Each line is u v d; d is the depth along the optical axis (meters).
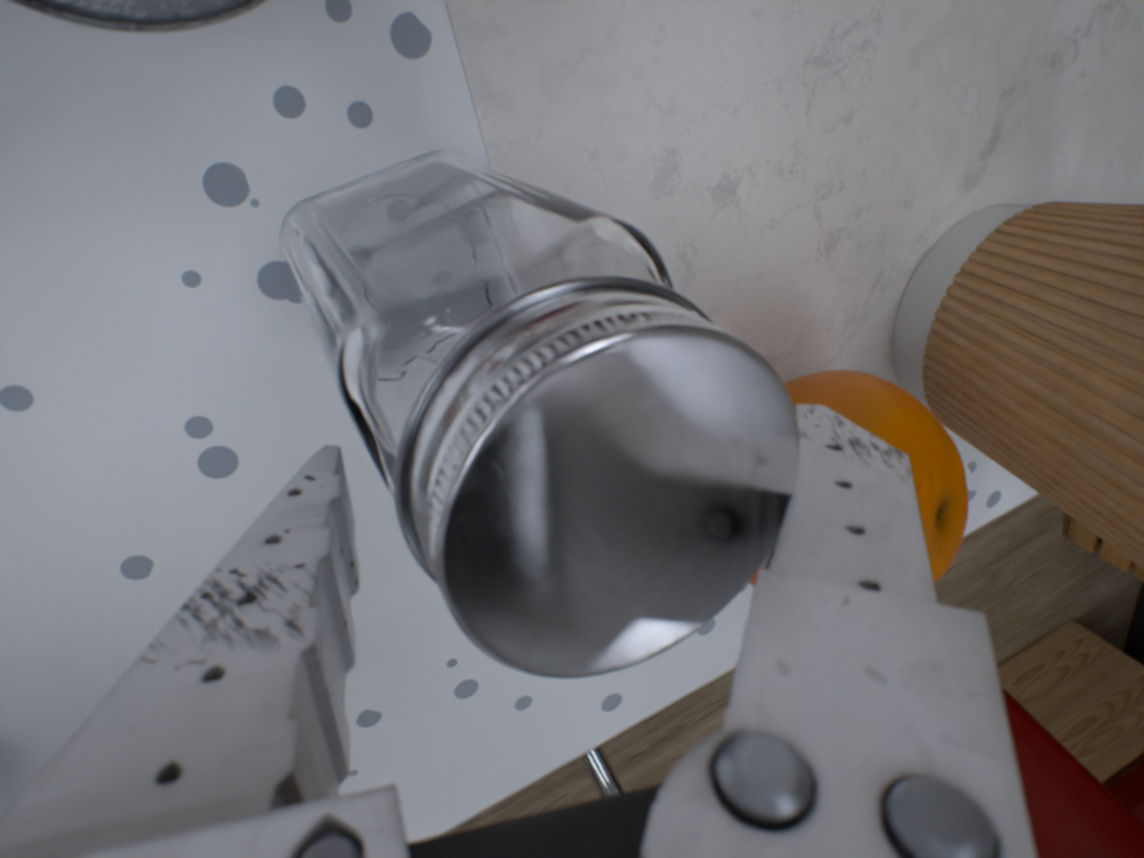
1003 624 2.021
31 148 0.131
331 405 0.175
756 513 0.087
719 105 0.183
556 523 0.075
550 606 0.079
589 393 0.070
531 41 0.158
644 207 0.186
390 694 0.220
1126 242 0.185
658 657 0.266
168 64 0.134
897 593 0.072
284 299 0.160
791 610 0.057
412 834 0.251
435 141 0.159
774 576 0.060
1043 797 0.628
